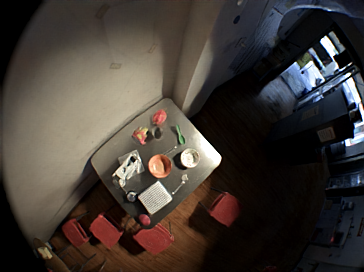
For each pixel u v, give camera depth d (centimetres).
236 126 193.5
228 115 194.4
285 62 252.0
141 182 67.3
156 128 75.3
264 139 206.9
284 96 278.1
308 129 108.3
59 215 43.5
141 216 56.0
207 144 89.1
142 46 36.9
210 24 34.7
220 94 201.8
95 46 20.6
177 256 107.5
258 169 185.2
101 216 65.6
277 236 159.9
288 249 156.8
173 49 52.3
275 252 146.9
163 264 96.0
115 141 68.2
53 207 32.0
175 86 85.1
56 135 25.0
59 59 11.7
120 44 28.2
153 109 83.2
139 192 64.9
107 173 60.5
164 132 81.5
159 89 76.9
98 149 65.9
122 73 40.7
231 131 187.7
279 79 298.2
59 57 11.2
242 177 172.1
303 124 124.5
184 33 45.5
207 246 124.7
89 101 35.0
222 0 24.2
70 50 13.5
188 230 126.4
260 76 228.3
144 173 69.7
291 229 174.5
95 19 13.1
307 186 223.7
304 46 181.3
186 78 69.3
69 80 19.9
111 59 30.3
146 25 29.1
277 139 156.7
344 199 177.5
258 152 194.3
